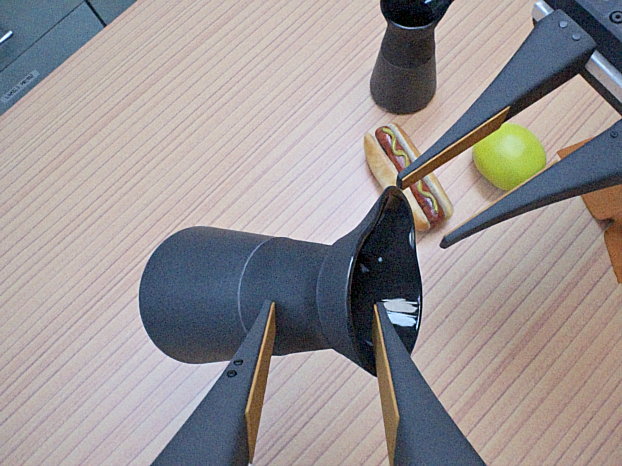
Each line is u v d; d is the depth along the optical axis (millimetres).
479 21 625
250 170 590
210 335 231
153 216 585
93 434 504
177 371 516
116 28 702
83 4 964
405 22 517
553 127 560
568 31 227
